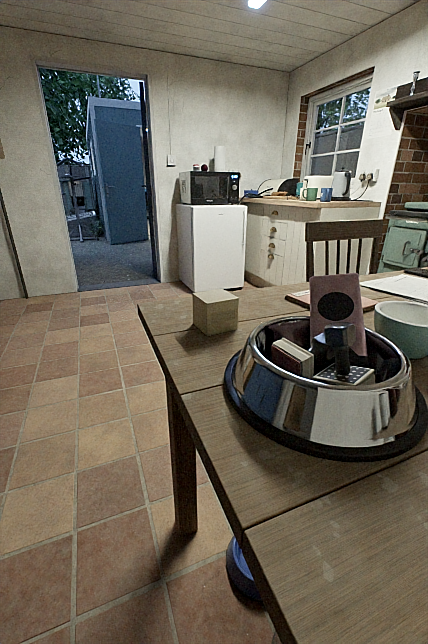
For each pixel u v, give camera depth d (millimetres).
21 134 2459
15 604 771
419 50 1913
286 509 246
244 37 2347
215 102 2904
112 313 2570
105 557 872
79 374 1730
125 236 5785
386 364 378
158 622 741
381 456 286
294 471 278
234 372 400
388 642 173
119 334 2201
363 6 1934
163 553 883
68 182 7109
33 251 2810
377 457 286
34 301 2828
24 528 945
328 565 208
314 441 298
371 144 2325
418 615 184
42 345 2045
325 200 2162
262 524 234
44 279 2935
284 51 2583
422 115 2113
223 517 981
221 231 2815
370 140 2328
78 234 6483
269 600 200
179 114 2829
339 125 2758
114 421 1384
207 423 334
